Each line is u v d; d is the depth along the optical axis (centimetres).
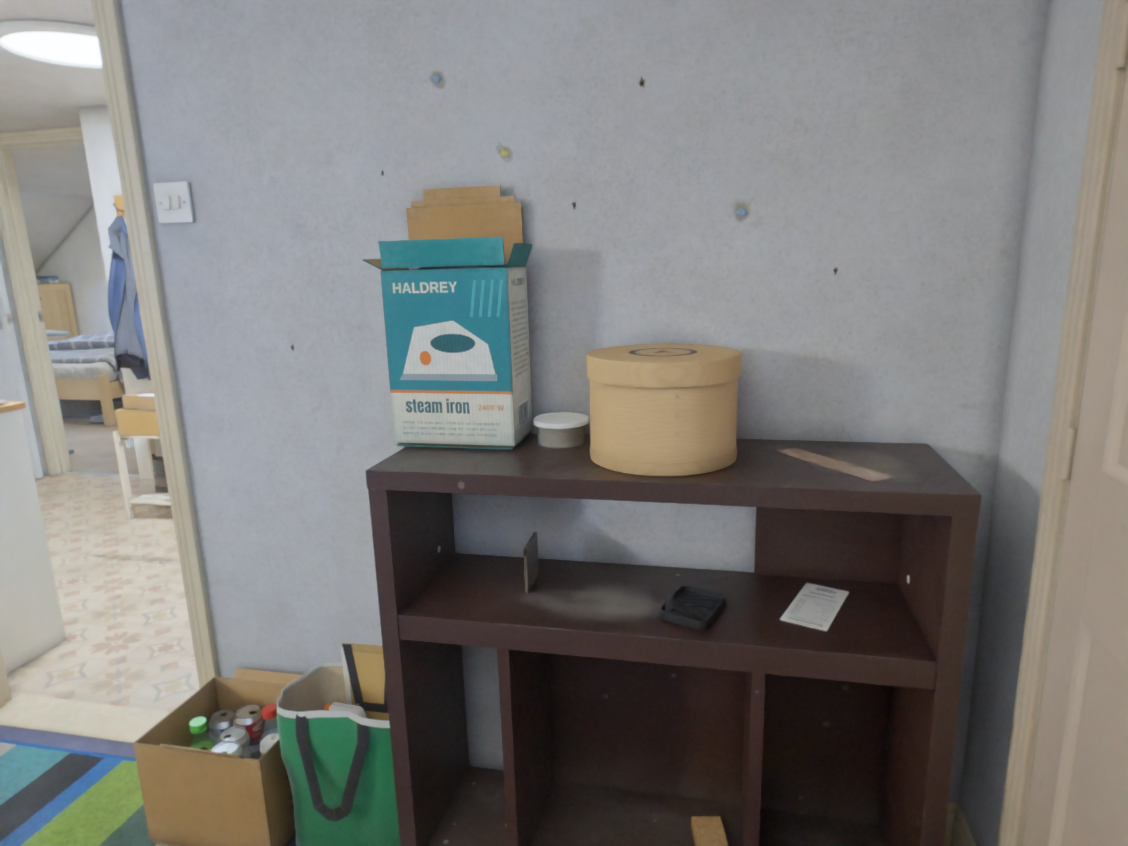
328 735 149.4
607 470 123.3
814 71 125.7
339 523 167.5
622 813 157.7
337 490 165.7
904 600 134.0
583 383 147.3
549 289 144.5
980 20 118.9
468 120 140.5
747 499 113.8
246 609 179.0
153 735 161.5
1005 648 127.4
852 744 150.3
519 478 121.5
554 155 138.5
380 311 153.5
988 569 136.3
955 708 114.4
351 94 144.4
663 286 139.5
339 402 160.5
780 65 126.7
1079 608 101.4
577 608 134.3
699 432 117.9
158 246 161.6
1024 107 120.2
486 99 138.9
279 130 149.4
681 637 123.1
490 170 141.8
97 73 297.2
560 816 157.4
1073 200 106.1
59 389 608.4
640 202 136.9
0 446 229.4
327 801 154.3
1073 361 102.8
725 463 122.3
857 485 111.7
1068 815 105.7
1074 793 104.0
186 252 160.4
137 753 156.5
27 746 196.5
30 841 163.6
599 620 129.6
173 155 155.9
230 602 179.6
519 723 138.9
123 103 153.9
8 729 205.0
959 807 148.8
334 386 159.9
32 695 220.6
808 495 111.6
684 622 126.3
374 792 150.3
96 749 195.2
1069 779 105.3
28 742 199.0
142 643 250.1
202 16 147.5
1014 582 124.1
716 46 128.2
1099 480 96.8
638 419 117.8
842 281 132.3
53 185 666.9
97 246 801.1
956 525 108.2
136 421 361.6
